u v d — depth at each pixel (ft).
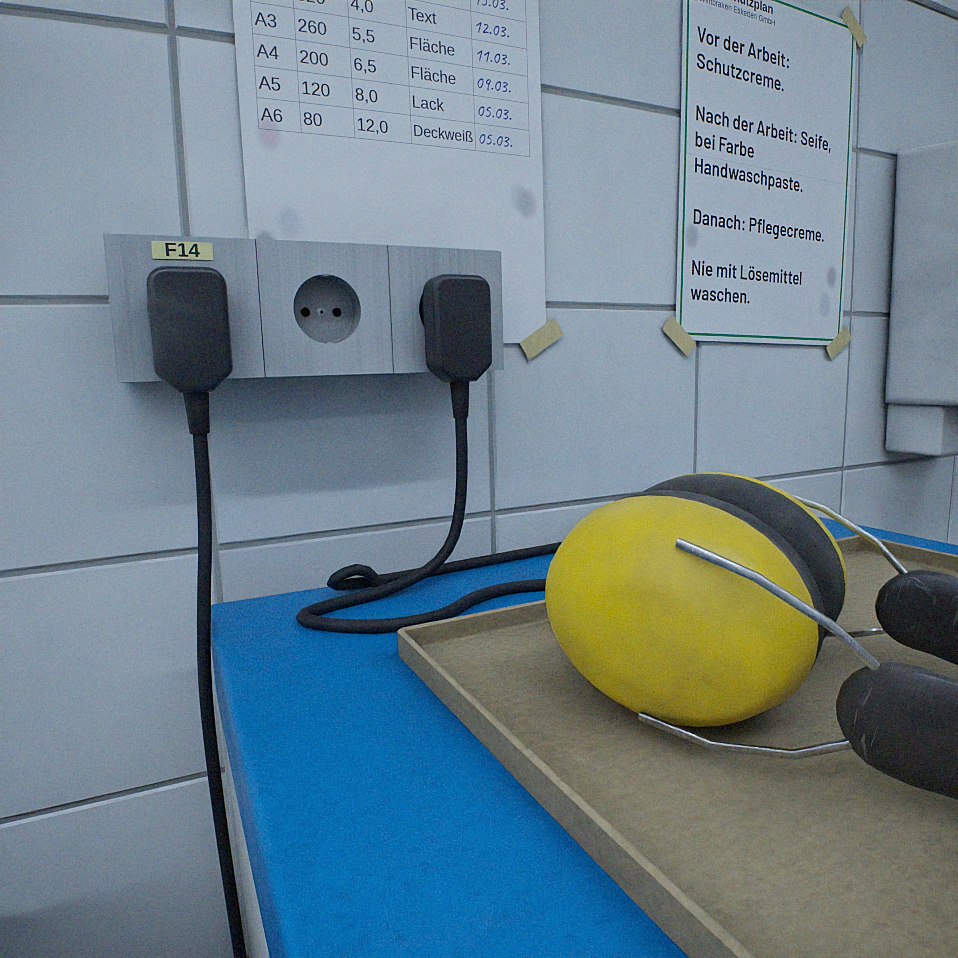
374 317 1.307
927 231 2.044
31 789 1.320
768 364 2.014
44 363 1.233
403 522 1.591
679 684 0.713
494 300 1.410
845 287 2.114
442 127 1.480
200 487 1.163
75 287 1.237
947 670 0.905
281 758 0.768
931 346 2.074
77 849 1.373
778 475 2.106
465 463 1.375
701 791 0.668
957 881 0.529
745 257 1.905
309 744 0.797
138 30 1.222
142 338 1.141
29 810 1.323
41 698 1.307
